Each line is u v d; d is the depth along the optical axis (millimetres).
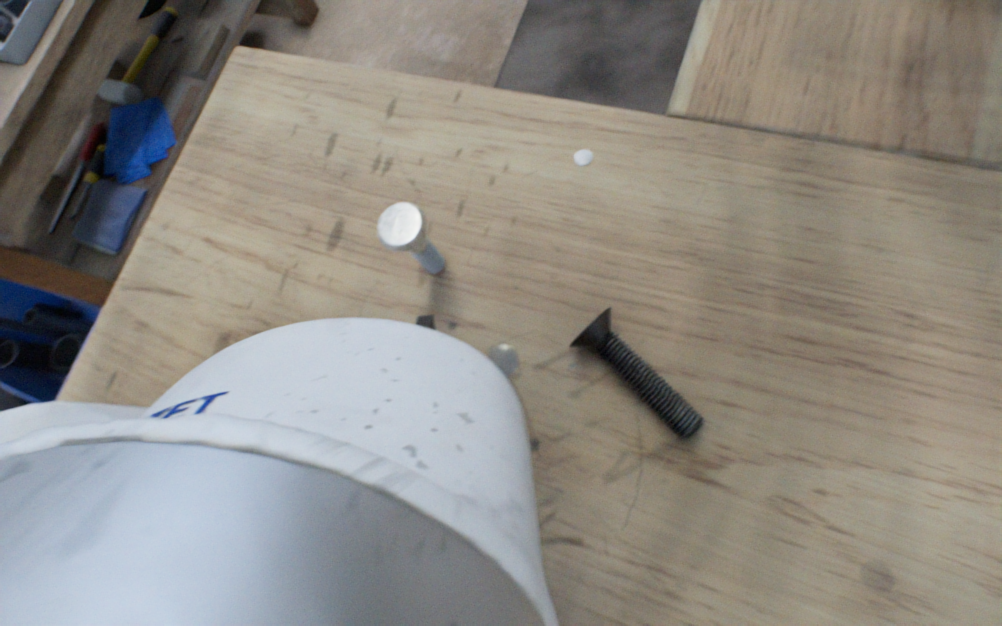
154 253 274
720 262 206
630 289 212
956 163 198
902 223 195
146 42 1358
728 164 216
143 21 1658
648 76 1191
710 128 222
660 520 187
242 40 1532
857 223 199
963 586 163
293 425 63
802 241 201
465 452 67
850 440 180
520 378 212
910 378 181
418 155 253
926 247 191
